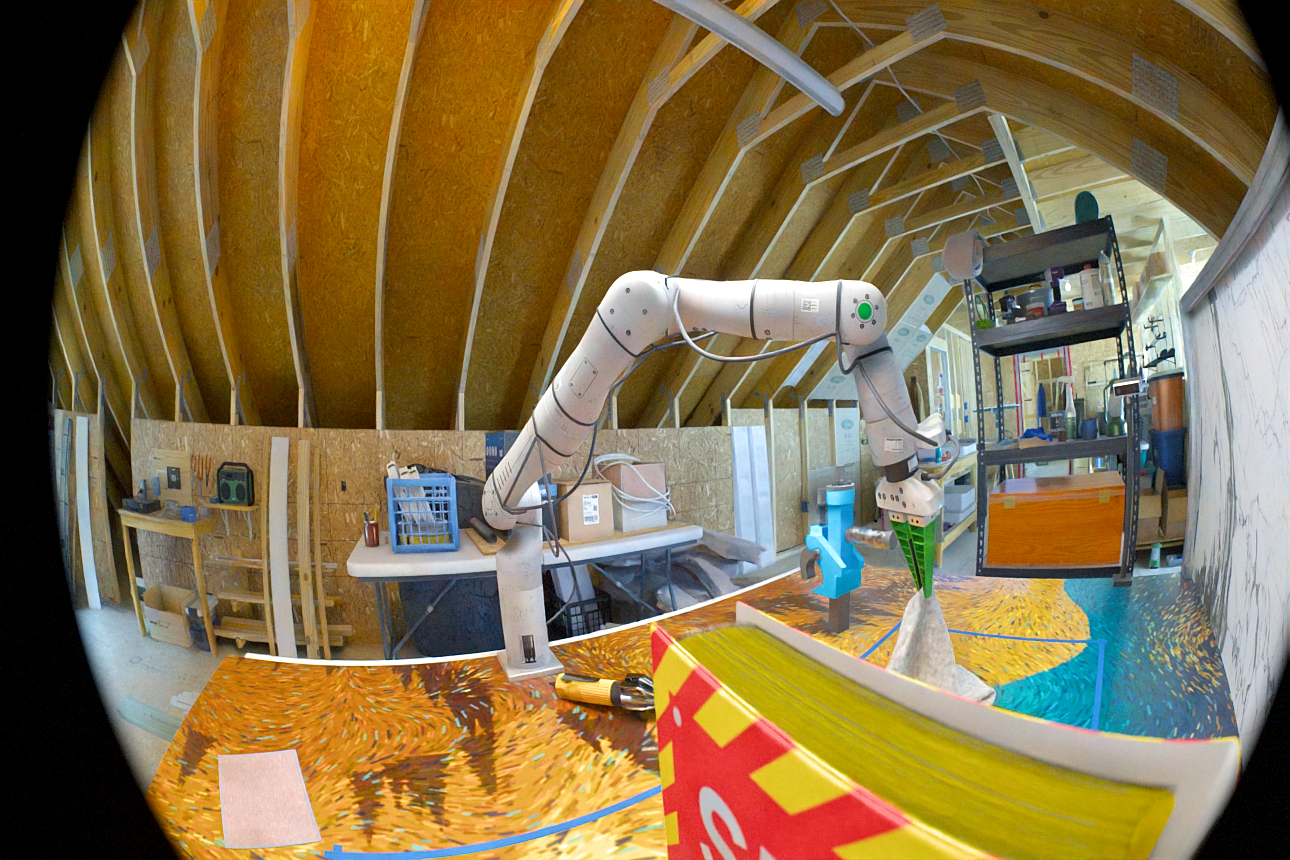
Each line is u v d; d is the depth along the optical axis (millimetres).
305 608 1580
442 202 1985
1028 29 933
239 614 1401
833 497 883
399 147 1646
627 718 609
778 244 3306
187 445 1262
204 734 165
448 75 1538
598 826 366
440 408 3021
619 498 2198
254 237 1378
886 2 1450
